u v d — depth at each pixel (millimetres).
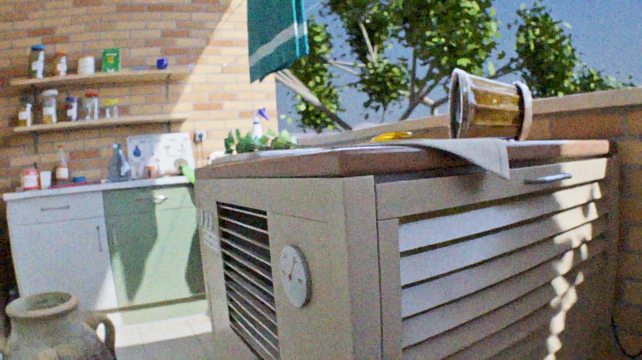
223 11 2858
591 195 708
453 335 523
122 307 2168
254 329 826
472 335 535
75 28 2349
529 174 580
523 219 575
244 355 844
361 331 434
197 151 2810
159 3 2630
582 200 682
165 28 2664
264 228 963
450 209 520
